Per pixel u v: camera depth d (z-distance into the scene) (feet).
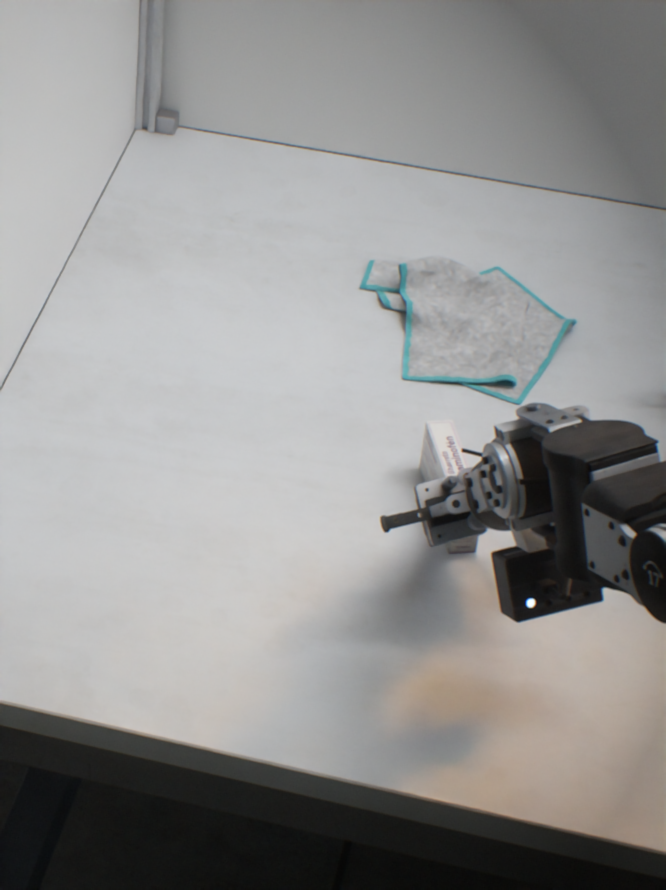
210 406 6.466
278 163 7.426
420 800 5.372
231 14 7.289
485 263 7.015
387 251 7.056
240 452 6.314
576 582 5.398
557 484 5.016
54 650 5.720
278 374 6.582
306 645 5.745
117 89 7.212
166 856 8.402
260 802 5.579
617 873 5.374
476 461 6.298
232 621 5.807
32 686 5.624
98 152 7.127
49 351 6.650
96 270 6.960
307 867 8.371
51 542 6.024
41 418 6.416
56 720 5.568
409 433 6.387
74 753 5.667
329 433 6.382
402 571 5.957
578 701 5.609
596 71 7.043
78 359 6.623
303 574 5.943
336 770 5.427
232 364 6.615
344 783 5.411
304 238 7.104
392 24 7.148
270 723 5.540
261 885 8.305
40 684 5.629
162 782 5.637
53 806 7.591
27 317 6.659
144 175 7.362
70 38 6.514
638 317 6.814
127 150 7.473
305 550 6.013
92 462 6.274
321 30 7.231
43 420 6.409
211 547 6.017
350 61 7.265
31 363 6.606
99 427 6.389
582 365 6.633
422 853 5.522
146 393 6.507
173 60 7.448
